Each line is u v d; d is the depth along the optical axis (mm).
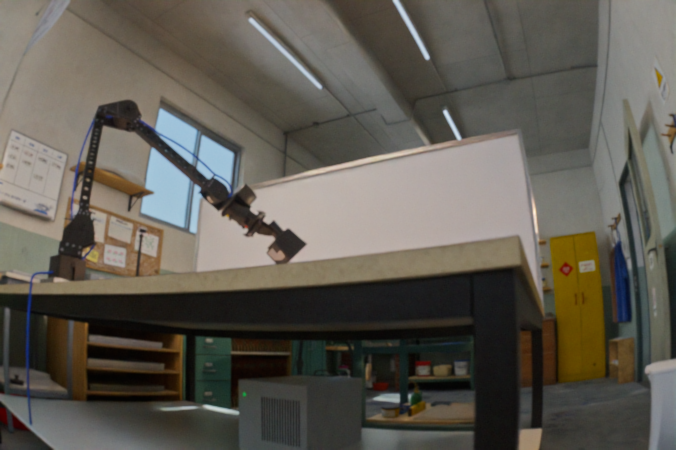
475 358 389
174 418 1593
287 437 1142
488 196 1719
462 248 417
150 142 1201
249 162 4339
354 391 1410
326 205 2104
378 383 5321
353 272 469
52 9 1807
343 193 2075
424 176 1889
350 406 1369
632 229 3425
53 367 1974
